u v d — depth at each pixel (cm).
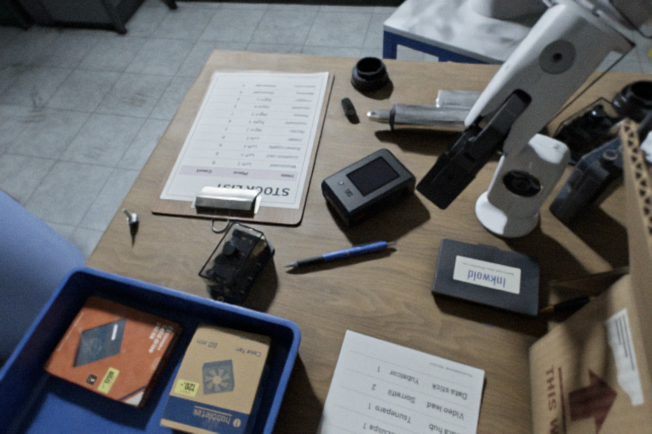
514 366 40.6
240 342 41.6
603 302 27.6
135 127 178.3
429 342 42.8
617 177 41.0
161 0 236.9
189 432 37.7
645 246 13.6
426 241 49.3
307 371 42.5
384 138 59.3
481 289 43.6
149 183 59.5
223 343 41.8
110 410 42.2
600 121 50.8
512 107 26.9
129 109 185.6
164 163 61.4
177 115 67.1
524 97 27.6
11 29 237.8
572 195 45.0
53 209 157.4
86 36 224.3
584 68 25.7
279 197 55.0
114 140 175.2
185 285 49.7
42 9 224.5
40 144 179.1
